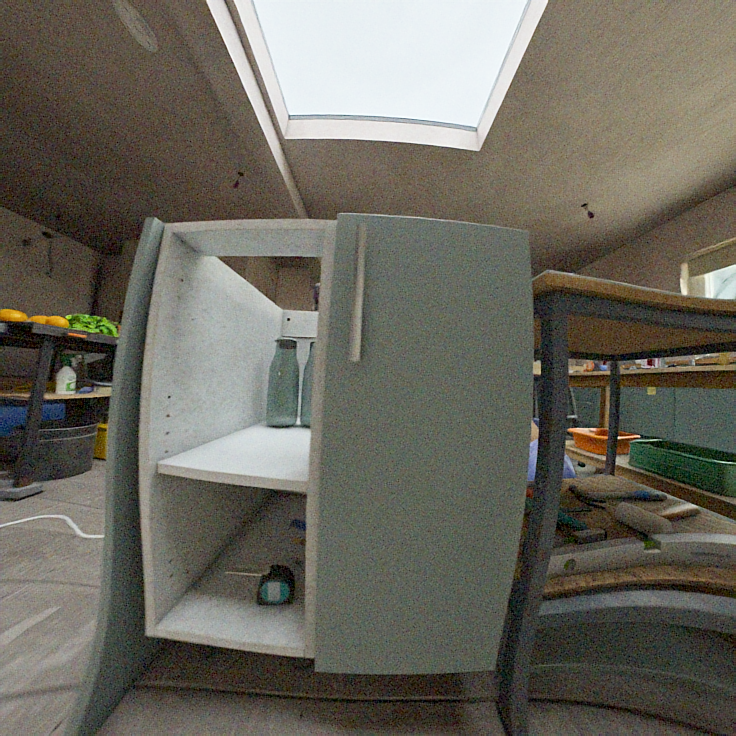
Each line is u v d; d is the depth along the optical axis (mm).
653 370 745
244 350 575
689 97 1116
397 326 294
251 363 615
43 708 299
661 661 356
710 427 1342
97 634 265
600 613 286
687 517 478
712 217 1649
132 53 1079
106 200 2177
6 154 1672
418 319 295
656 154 1384
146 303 316
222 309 474
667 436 1604
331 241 321
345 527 279
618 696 321
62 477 876
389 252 300
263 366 689
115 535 279
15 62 1172
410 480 283
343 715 293
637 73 1034
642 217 1967
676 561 344
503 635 404
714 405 1331
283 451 435
